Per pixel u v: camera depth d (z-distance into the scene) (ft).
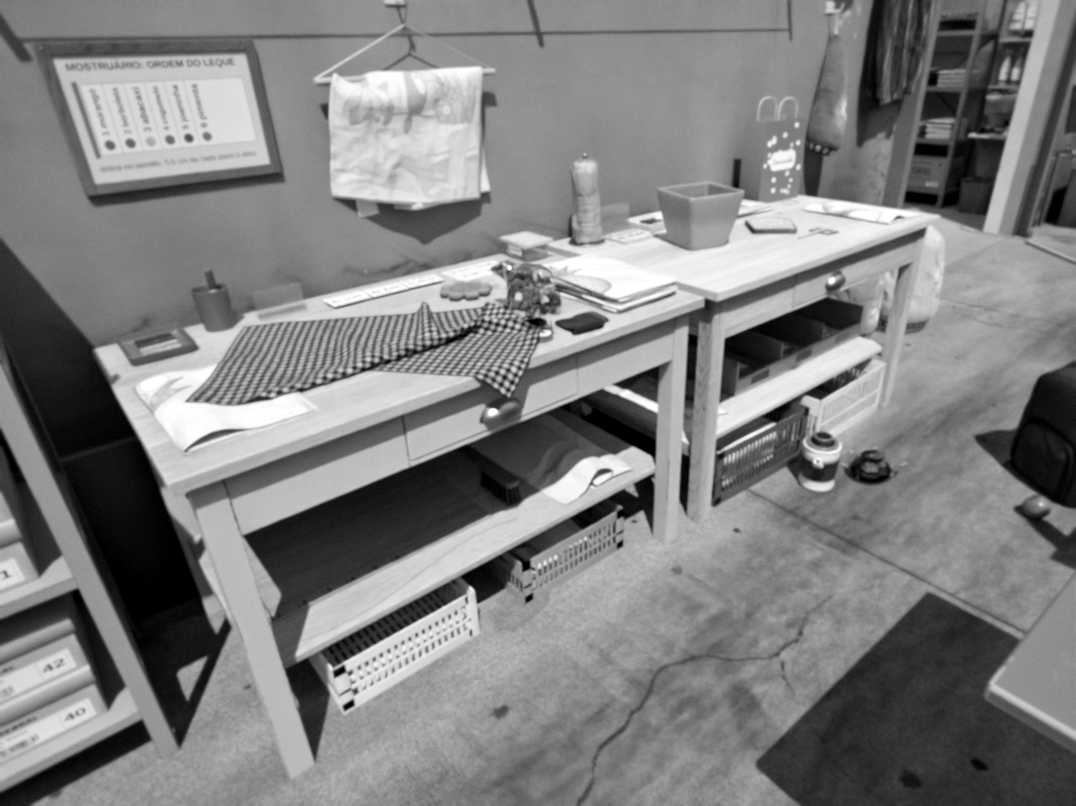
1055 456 6.808
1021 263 14.289
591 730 4.775
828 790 4.345
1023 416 7.308
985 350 10.372
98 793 4.467
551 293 5.098
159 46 4.534
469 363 4.413
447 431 4.357
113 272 4.844
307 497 3.879
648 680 5.139
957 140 18.296
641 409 7.206
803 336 8.499
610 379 5.208
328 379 4.178
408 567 5.126
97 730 4.325
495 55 6.146
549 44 6.460
